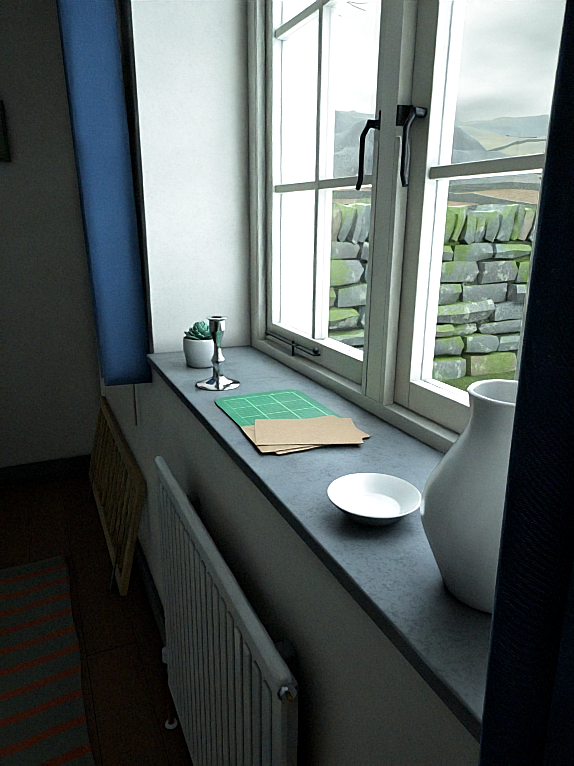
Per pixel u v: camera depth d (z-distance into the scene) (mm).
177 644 1183
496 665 213
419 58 812
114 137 1286
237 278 1449
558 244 167
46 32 2298
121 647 1697
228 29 1285
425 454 818
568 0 150
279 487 713
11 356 2557
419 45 809
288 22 1176
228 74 1310
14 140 2347
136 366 1448
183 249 1372
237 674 766
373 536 605
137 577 2024
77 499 2575
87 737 1398
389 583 528
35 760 1342
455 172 780
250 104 1333
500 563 199
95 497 2429
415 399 909
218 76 1302
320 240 1169
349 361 1087
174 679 1256
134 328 1421
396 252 886
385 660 532
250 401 1037
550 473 194
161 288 1374
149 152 1282
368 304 962
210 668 914
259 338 1453
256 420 928
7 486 2688
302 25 1151
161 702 1508
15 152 2359
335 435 863
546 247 166
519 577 204
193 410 1022
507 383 503
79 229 2537
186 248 1374
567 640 188
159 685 1562
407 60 822
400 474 753
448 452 501
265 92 1301
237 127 1350
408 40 815
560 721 198
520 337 707
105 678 1585
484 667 431
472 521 450
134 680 1579
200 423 1066
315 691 696
